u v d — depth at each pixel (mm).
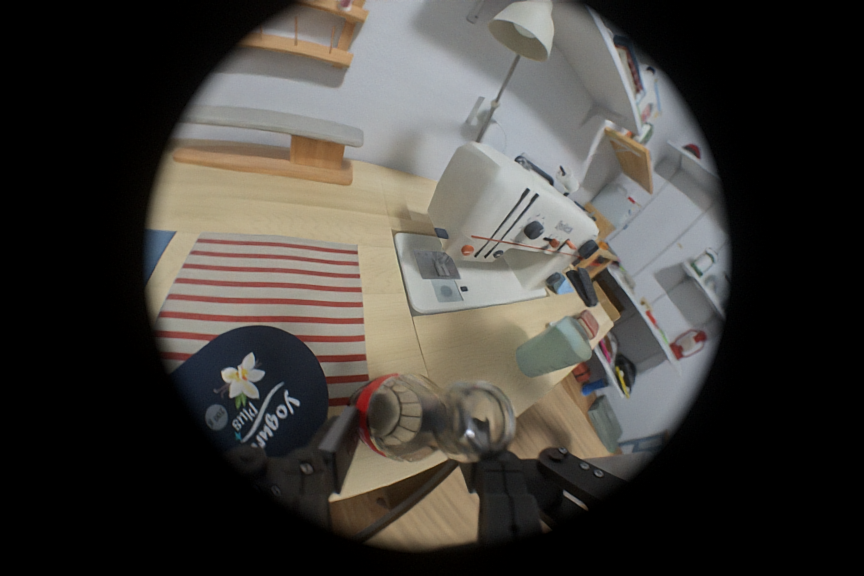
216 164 231
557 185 842
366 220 336
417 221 407
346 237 288
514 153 638
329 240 268
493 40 329
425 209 458
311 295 202
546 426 323
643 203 1080
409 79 374
